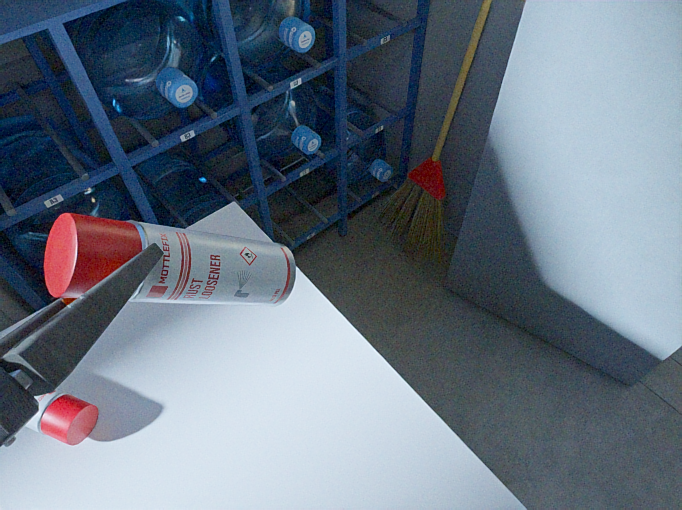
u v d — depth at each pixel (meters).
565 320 1.490
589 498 1.346
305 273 1.799
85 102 0.923
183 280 0.389
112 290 0.312
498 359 1.592
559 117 1.059
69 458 0.722
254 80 1.228
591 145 1.059
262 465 0.715
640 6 0.837
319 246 1.873
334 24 1.227
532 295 1.500
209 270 0.404
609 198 1.121
